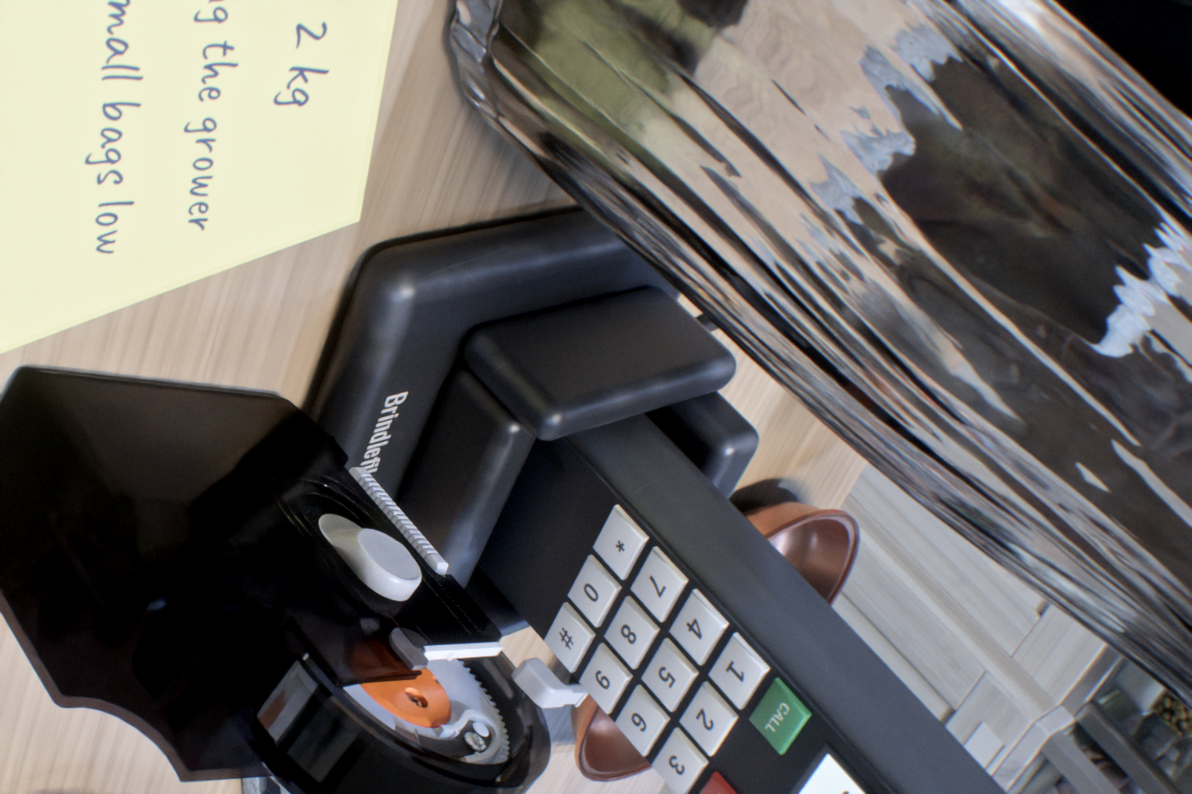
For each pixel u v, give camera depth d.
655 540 0.349
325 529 0.324
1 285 0.281
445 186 0.346
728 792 0.346
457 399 0.363
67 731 0.404
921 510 1.839
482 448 0.360
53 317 0.293
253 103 0.285
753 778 0.342
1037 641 1.757
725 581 0.342
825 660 0.332
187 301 0.325
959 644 1.780
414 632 0.310
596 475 0.358
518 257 0.355
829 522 0.552
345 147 0.306
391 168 0.333
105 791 0.434
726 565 0.344
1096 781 1.687
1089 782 1.689
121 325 0.319
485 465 0.362
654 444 0.364
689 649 0.346
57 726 0.401
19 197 0.270
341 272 0.346
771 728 0.334
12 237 0.275
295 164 0.301
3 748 0.394
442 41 0.316
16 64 0.251
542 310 0.370
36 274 0.284
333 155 0.305
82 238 0.284
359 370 0.352
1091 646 1.706
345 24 0.284
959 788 0.316
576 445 0.364
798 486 0.560
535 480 0.372
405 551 0.325
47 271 0.285
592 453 0.362
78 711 0.401
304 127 0.296
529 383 0.348
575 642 0.372
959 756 0.322
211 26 0.268
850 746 0.321
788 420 0.520
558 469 0.366
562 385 0.350
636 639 0.357
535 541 0.377
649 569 0.350
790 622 0.337
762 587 0.341
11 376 0.312
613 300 0.377
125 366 0.328
